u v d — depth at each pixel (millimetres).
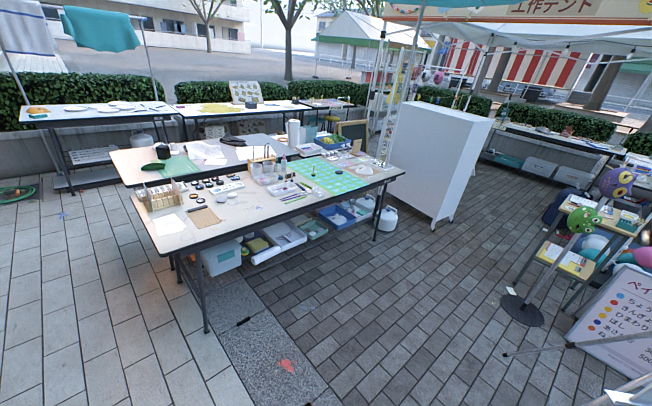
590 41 3764
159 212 1338
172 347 1469
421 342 1647
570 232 2996
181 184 1564
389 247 2429
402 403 1347
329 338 1608
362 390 1380
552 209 3021
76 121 2374
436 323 1778
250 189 1638
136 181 1500
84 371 1328
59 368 1326
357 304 1847
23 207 2389
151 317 1609
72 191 2596
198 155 1867
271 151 2109
